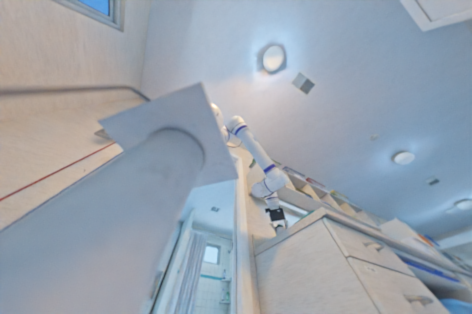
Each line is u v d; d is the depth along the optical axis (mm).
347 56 1459
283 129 1967
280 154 2226
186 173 183
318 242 538
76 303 64
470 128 1898
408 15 1271
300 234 623
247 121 1908
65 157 738
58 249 72
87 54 967
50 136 786
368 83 1603
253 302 652
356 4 1237
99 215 91
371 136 1992
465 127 1891
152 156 158
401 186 2600
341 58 1470
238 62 1511
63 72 884
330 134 1997
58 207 89
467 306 693
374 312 344
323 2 1234
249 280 707
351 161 2278
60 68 860
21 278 60
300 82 1614
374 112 1798
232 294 712
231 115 1863
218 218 3407
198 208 3171
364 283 383
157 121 231
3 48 630
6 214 488
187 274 2204
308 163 2322
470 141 2015
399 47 1406
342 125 1913
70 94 982
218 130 238
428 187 2600
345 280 419
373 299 356
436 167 2313
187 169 189
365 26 1320
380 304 343
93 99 1168
